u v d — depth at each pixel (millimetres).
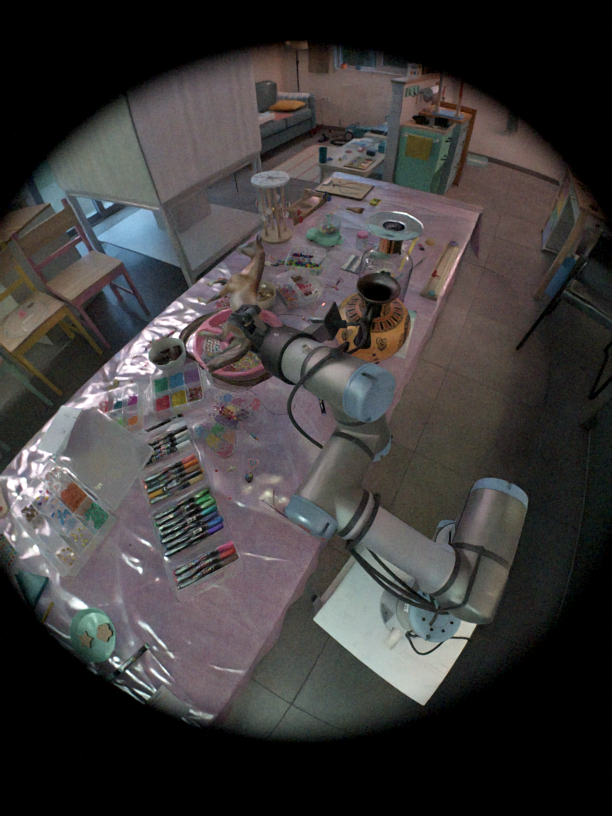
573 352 1852
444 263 1145
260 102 3793
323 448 376
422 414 1647
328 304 439
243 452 763
